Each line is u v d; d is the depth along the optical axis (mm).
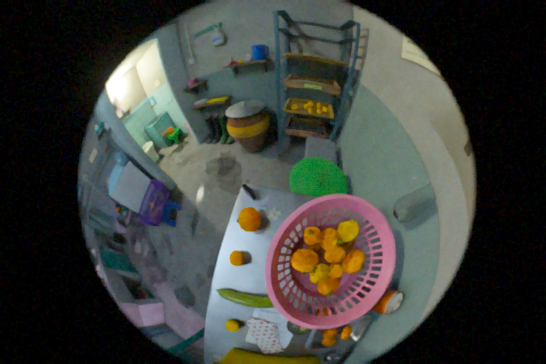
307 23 320
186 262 895
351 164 725
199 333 323
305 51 632
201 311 629
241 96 1224
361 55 353
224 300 228
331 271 244
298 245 305
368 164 506
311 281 233
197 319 555
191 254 943
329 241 232
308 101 1092
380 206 369
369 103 454
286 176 1336
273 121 1505
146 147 1415
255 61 707
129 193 639
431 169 133
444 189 84
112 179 472
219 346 111
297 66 802
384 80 261
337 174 687
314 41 505
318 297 214
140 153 710
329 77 820
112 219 689
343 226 254
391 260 164
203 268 884
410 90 135
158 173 1024
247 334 165
